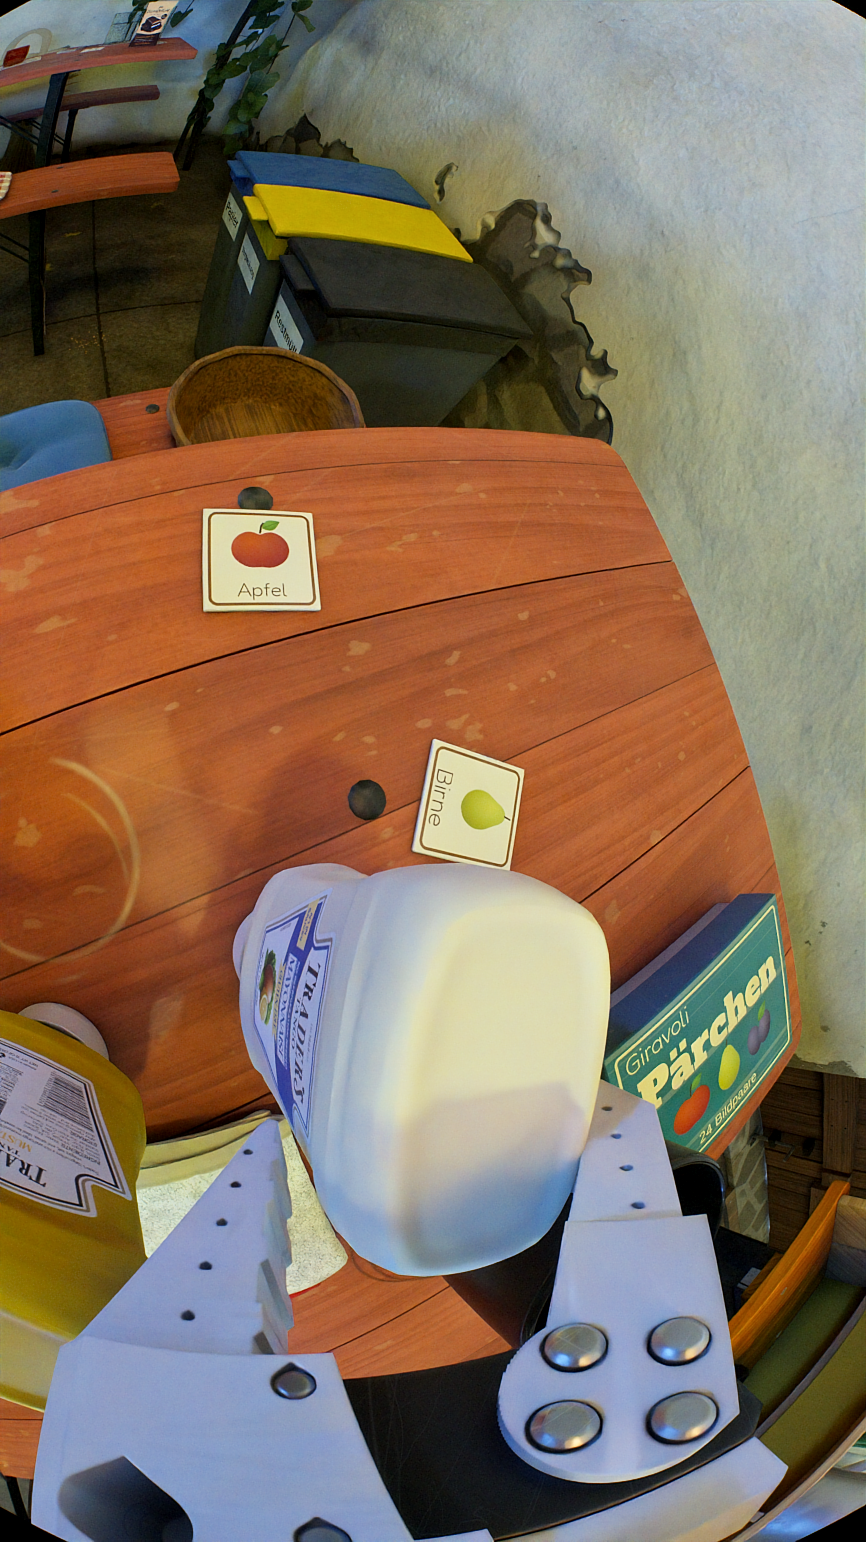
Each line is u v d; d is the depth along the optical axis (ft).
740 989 0.830
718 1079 0.775
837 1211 1.419
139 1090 0.507
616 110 1.052
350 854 0.692
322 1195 0.217
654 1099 0.692
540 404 2.513
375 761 0.730
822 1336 1.032
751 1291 1.244
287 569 0.703
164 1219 0.425
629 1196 0.185
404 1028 0.201
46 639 0.544
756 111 0.617
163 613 0.622
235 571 0.667
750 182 0.958
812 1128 4.176
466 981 0.218
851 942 2.040
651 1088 0.692
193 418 1.567
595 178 1.451
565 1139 0.229
